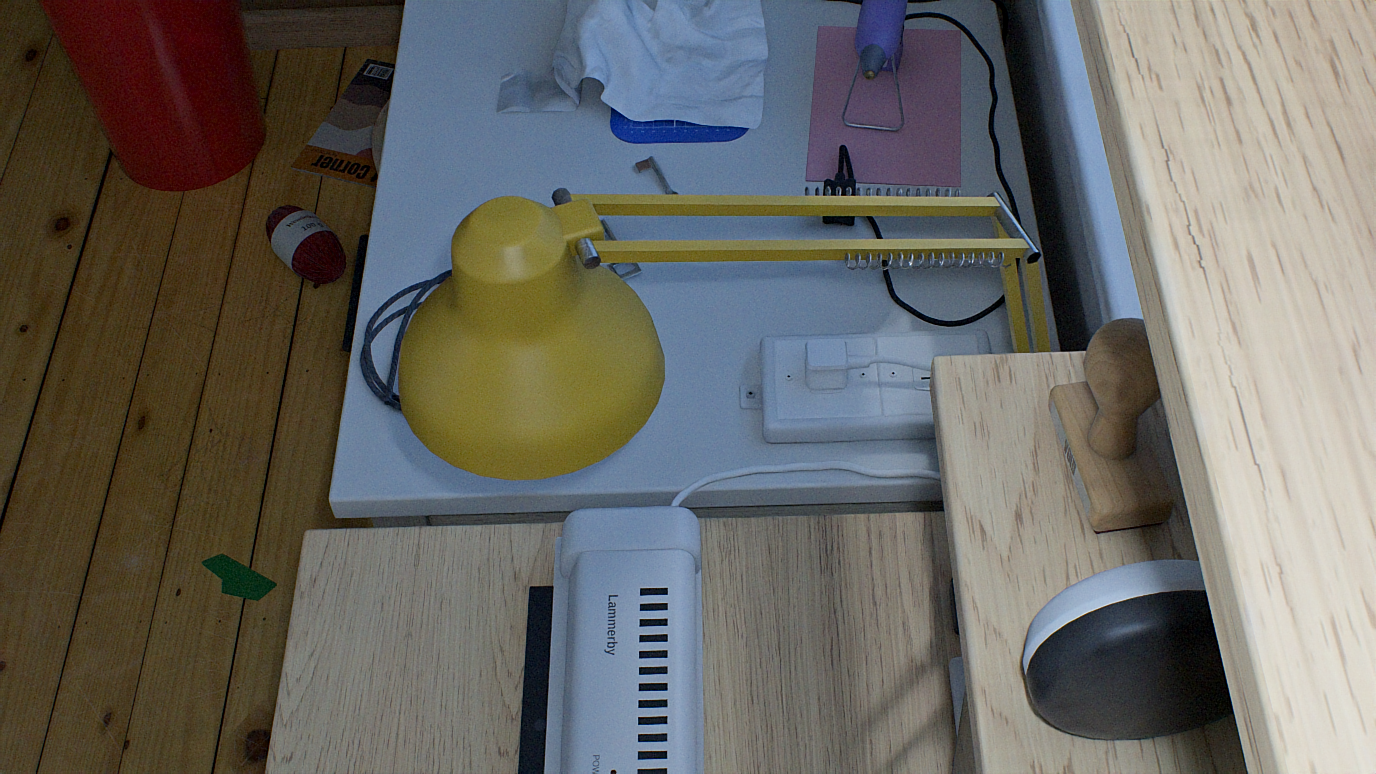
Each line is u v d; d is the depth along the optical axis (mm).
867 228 1564
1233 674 283
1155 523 647
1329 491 290
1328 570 280
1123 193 352
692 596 1274
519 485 1397
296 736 1278
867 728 1265
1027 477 665
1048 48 1363
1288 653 271
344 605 1348
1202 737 593
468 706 1288
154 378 2492
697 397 1448
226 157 2717
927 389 1409
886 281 1517
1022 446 675
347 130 2804
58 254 2657
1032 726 598
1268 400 302
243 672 2178
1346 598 276
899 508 1434
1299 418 300
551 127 1665
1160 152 342
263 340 2530
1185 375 309
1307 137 344
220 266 2628
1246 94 352
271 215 2600
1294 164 339
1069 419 661
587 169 1627
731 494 1394
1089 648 544
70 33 2493
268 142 2800
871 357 1407
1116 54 362
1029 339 1474
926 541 1366
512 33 1757
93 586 2269
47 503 2357
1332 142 342
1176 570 551
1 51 2972
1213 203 333
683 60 1697
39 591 2267
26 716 2150
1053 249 1643
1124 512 635
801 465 1392
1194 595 544
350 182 2732
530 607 1303
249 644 2204
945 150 1622
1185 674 555
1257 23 366
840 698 1281
